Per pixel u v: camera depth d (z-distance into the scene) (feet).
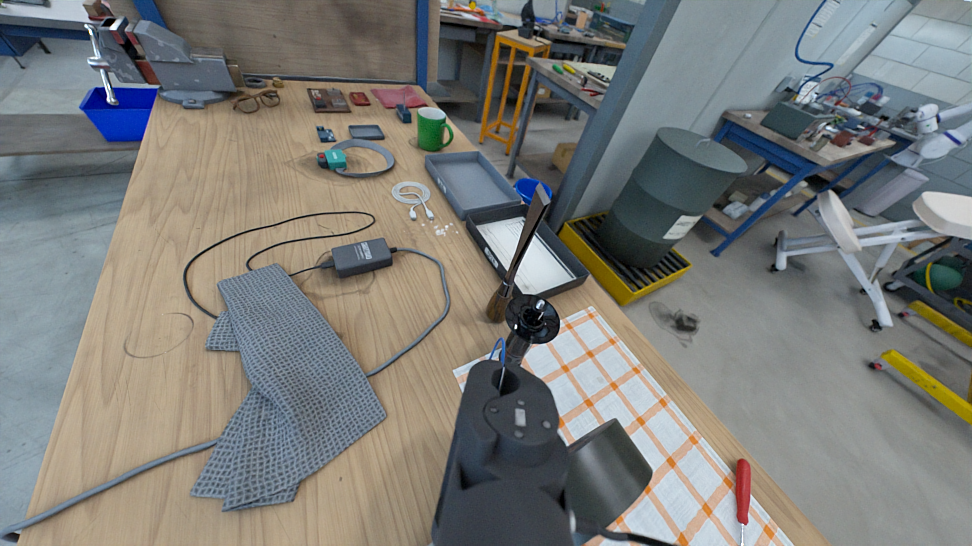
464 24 8.104
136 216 1.621
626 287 5.653
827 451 4.679
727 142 8.164
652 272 6.263
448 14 7.884
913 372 5.649
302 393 1.142
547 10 11.228
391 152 2.607
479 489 0.427
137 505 0.914
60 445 0.968
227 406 1.129
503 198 2.454
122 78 2.250
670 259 6.602
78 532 0.856
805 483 4.266
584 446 0.827
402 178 2.375
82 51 8.331
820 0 5.570
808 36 6.284
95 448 0.979
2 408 3.086
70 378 1.090
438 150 2.775
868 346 6.628
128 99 5.455
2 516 2.619
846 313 7.312
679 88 5.352
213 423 1.086
